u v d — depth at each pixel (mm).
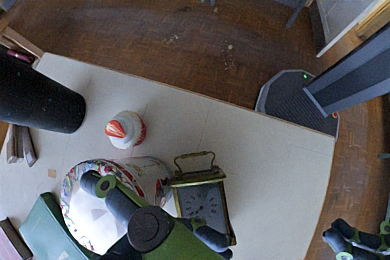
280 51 1260
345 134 1086
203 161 260
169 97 287
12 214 171
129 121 217
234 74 1160
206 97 293
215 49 1214
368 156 1039
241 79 1152
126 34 1223
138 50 1177
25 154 212
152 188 148
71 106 219
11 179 196
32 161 211
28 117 134
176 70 1141
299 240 221
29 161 209
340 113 1137
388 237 62
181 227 50
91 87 283
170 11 1323
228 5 1389
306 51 1292
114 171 111
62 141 244
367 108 1182
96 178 73
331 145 280
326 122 824
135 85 290
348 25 812
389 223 73
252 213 237
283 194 249
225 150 267
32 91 133
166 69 1139
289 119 812
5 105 97
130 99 281
